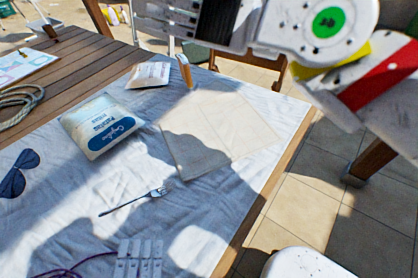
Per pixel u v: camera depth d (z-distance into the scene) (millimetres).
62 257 406
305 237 1036
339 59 201
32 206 485
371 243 996
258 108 634
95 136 561
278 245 1023
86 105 655
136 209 455
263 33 220
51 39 1166
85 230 436
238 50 277
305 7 201
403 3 2164
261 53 265
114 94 756
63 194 498
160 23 305
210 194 463
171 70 830
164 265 379
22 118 703
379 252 971
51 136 638
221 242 395
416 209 1080
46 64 944
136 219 441
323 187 1199
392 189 1157
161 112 664
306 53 209
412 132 192
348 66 223
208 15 277
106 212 454
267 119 600
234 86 720
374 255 965
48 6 4280
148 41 2767
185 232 414
